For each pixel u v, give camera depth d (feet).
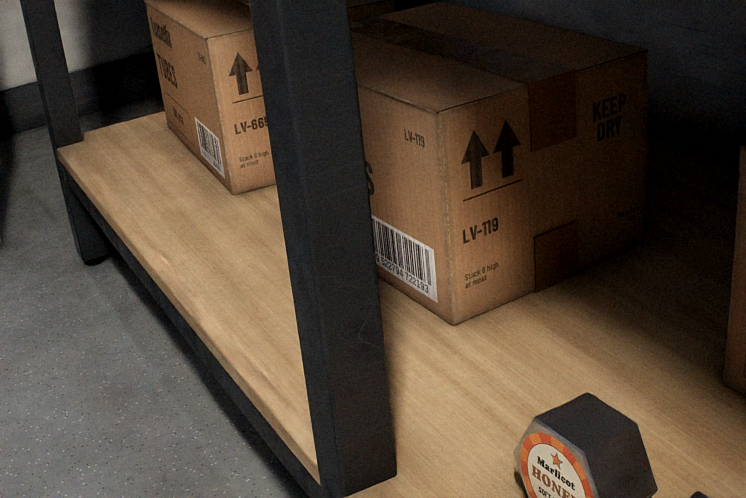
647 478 1.701
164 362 3.799
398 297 2.741
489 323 2.547
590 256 2.717
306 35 1.619
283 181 1.792
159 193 3.713
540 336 2.453
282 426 2.275
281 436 2.307
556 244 2.631
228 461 3.179
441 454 2.089
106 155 4.210
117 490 3.111
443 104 2.344
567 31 2.823
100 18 6.898
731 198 3.005
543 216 2.582
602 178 2.640
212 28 3.458
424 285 2.625
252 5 1.678
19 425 3.523
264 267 3.026
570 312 2.535
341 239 1.785
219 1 3.906
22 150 6.521
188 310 2.844
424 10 3.280
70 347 4.003
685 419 2.055
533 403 2.203
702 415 2.056
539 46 2.710
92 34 6.914
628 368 2.266
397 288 2.774
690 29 3.340
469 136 2.376
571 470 1.707
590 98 2.523
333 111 1.689
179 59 3.827
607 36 3.779
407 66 2.680
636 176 2.703
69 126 4.393
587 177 2.611
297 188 1.737
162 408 3.511
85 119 6.960
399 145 2.518
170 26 3.826
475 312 2.577
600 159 2.612
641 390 2.179
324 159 1.714
